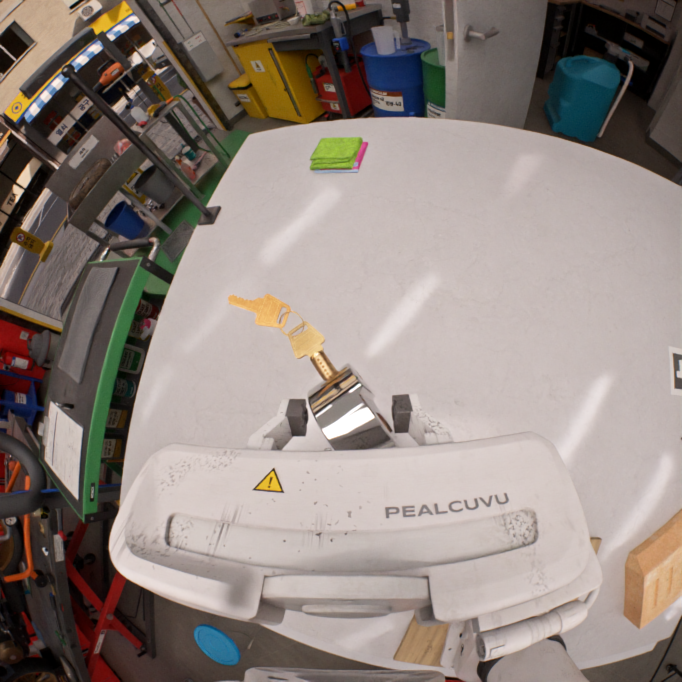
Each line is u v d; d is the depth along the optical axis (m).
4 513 0.312
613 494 0.274
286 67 1.350
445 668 0.254
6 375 1.717
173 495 0.094
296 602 0.062
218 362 0.537
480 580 0.058
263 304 0.207
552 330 0.385
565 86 0.950
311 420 0.456
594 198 0.411
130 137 0.377
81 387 0.554
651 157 1.015
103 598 1.182
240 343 0.534
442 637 0.275
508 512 0.078
